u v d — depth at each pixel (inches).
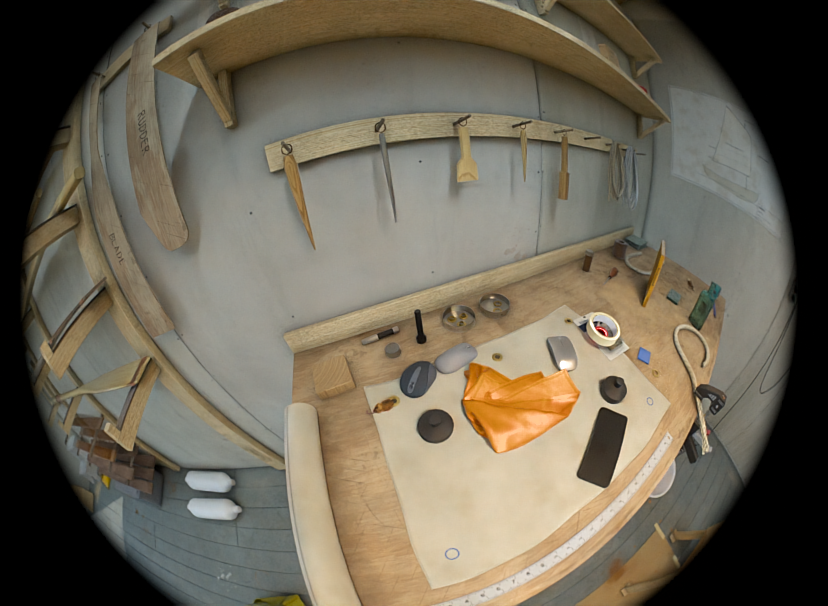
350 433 16.18
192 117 9.64
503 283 29.09
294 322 23.32
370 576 6.71
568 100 18.30
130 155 6.68
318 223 19.13
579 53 9.71
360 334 25.79
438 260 25.15
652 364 14.38
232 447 32.07
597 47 12.88
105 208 7.00
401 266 24.10
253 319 21.43
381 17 8.18
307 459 12.26
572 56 10.90
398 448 14.81
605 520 6.21
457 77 15.14
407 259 23.90
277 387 27.28
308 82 12.29
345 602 4.07
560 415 13.59
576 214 28.50
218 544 17.83
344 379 19.43
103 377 11.19
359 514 10.68
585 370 16.82
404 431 15.94
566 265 31.47
